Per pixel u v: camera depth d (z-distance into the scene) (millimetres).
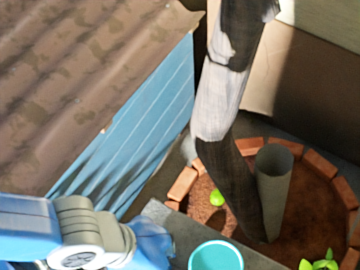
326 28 1744
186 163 2224
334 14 1682
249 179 1584
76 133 1522
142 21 1758
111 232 809
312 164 2087
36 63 1644
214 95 1141
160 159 2141
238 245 1178
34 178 1439
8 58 1664
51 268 1715
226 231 2020
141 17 1777
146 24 1731
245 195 1617
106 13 1775
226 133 1300
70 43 1705
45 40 1678
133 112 1746
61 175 1421
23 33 1709
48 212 730
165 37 1732
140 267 852
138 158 1945
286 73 1991
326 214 2033
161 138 2053
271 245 1990
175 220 1208
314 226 2015
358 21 1653
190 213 2055
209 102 1173
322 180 2094
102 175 1749
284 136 2262
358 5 1606
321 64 1862
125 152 1826
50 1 1779
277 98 2129
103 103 1582
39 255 730
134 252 841
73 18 1738
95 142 1610
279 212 1799
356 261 1911
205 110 1208
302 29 1803
